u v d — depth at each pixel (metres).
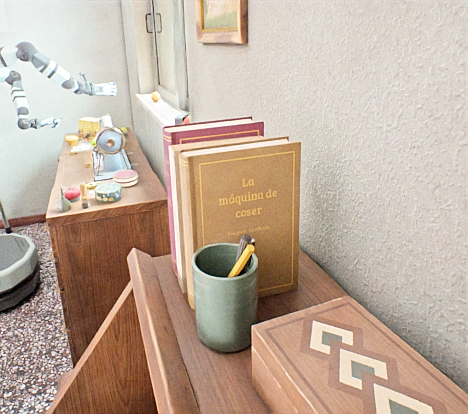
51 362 1.751
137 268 0.542
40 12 2.734
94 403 0.622
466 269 0.344
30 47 1.731
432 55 0.351
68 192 1.504
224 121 0.543
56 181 1.803
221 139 0.503
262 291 0.502
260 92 0.710
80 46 2.853
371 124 0.440
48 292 2.244
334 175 0.520
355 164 0.475
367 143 0.450
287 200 0.475
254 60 0.719
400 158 0.404
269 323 0.362
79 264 1.475
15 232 2.977
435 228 0.371
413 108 0.379
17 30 2.727
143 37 2.315
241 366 0.402
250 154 0.447
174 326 0.463
